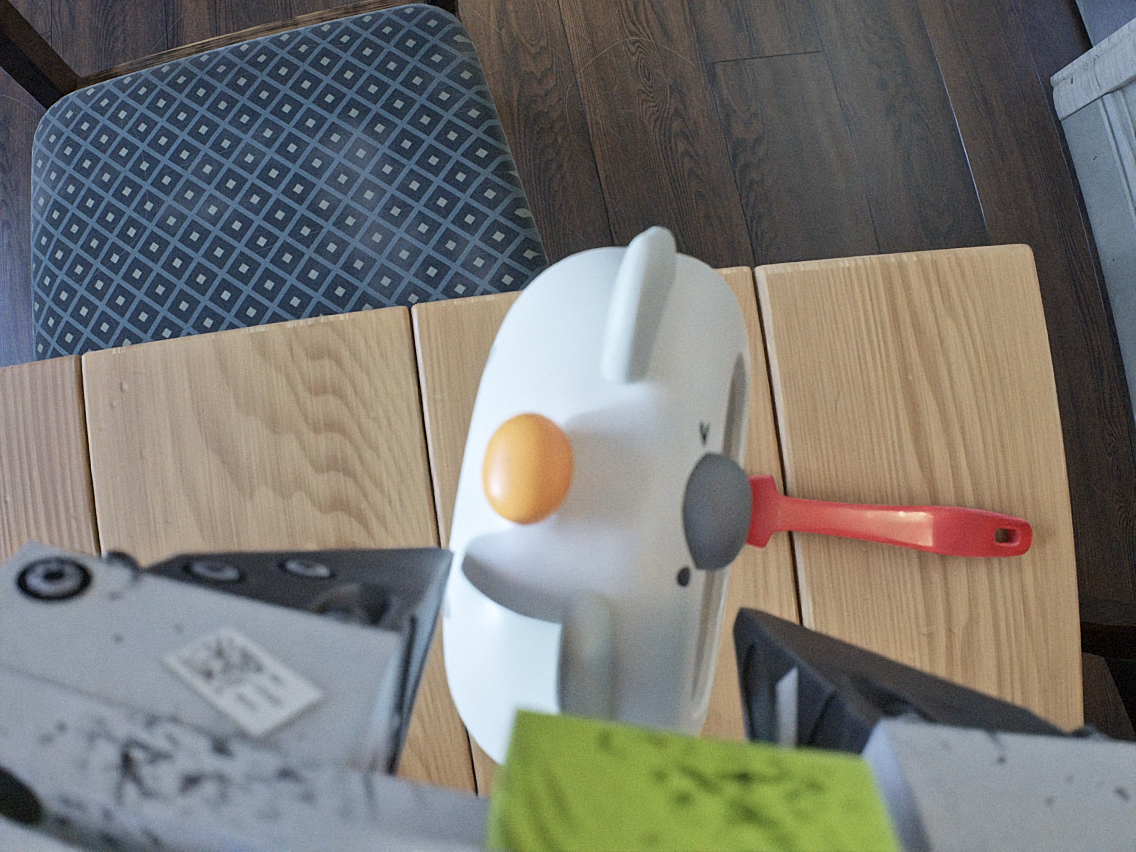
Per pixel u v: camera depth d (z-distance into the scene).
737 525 0.147
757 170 1.155
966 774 0.079
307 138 0.618
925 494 0.364
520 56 1.139
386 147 0.622
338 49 0.627
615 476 0.143
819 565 0.358
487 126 0.639
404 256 0.619
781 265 0.365
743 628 0.146
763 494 0.333
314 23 0.683
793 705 0.113
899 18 1.188
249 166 0.613
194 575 0.093
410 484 0.348
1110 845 0.071
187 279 0.605
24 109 1.083
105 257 0.602
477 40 1.136
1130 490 1.177
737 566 0.356
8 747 0.057
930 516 0.342
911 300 0.368
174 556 0.100
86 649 0.072
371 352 0.349
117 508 0.338
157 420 0.341
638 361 0.141
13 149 1.079
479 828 0.063
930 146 1.179
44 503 0.335
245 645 0.078
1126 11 1.103
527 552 0.143
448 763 0.342
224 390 0.344
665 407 0.147
